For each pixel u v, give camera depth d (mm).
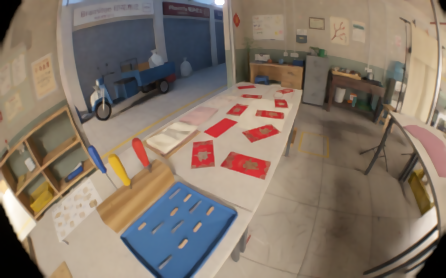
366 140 1639
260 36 3039
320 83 2488
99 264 155
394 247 324
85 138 925
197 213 360
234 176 482
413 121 624
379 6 1243
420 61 523
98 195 371
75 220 244
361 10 1581
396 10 973
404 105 873
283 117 815
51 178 551
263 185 440
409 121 636
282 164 1507
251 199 398
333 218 863
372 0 1277
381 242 461
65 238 159
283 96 1118
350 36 2026
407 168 768
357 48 2054
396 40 1355
